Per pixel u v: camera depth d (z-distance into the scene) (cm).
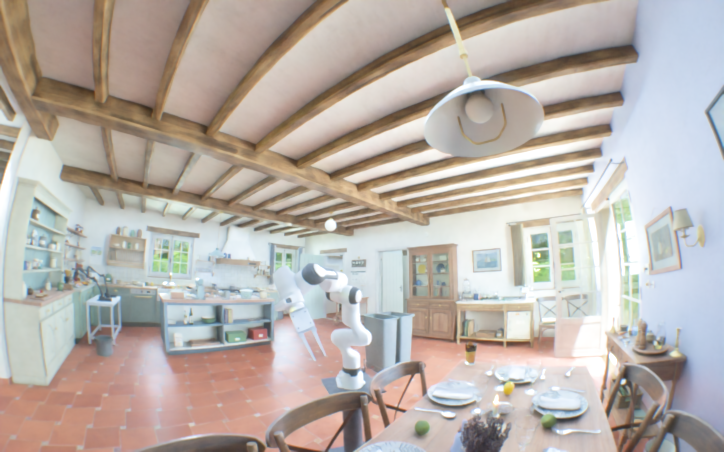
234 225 650.1
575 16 75.4
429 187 349.4
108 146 167.6
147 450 33.3
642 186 120.1
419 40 114.2
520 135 69.8
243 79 138.2
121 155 208.3
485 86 48.2
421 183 360.7
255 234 702.6
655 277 107.1
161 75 118.0
